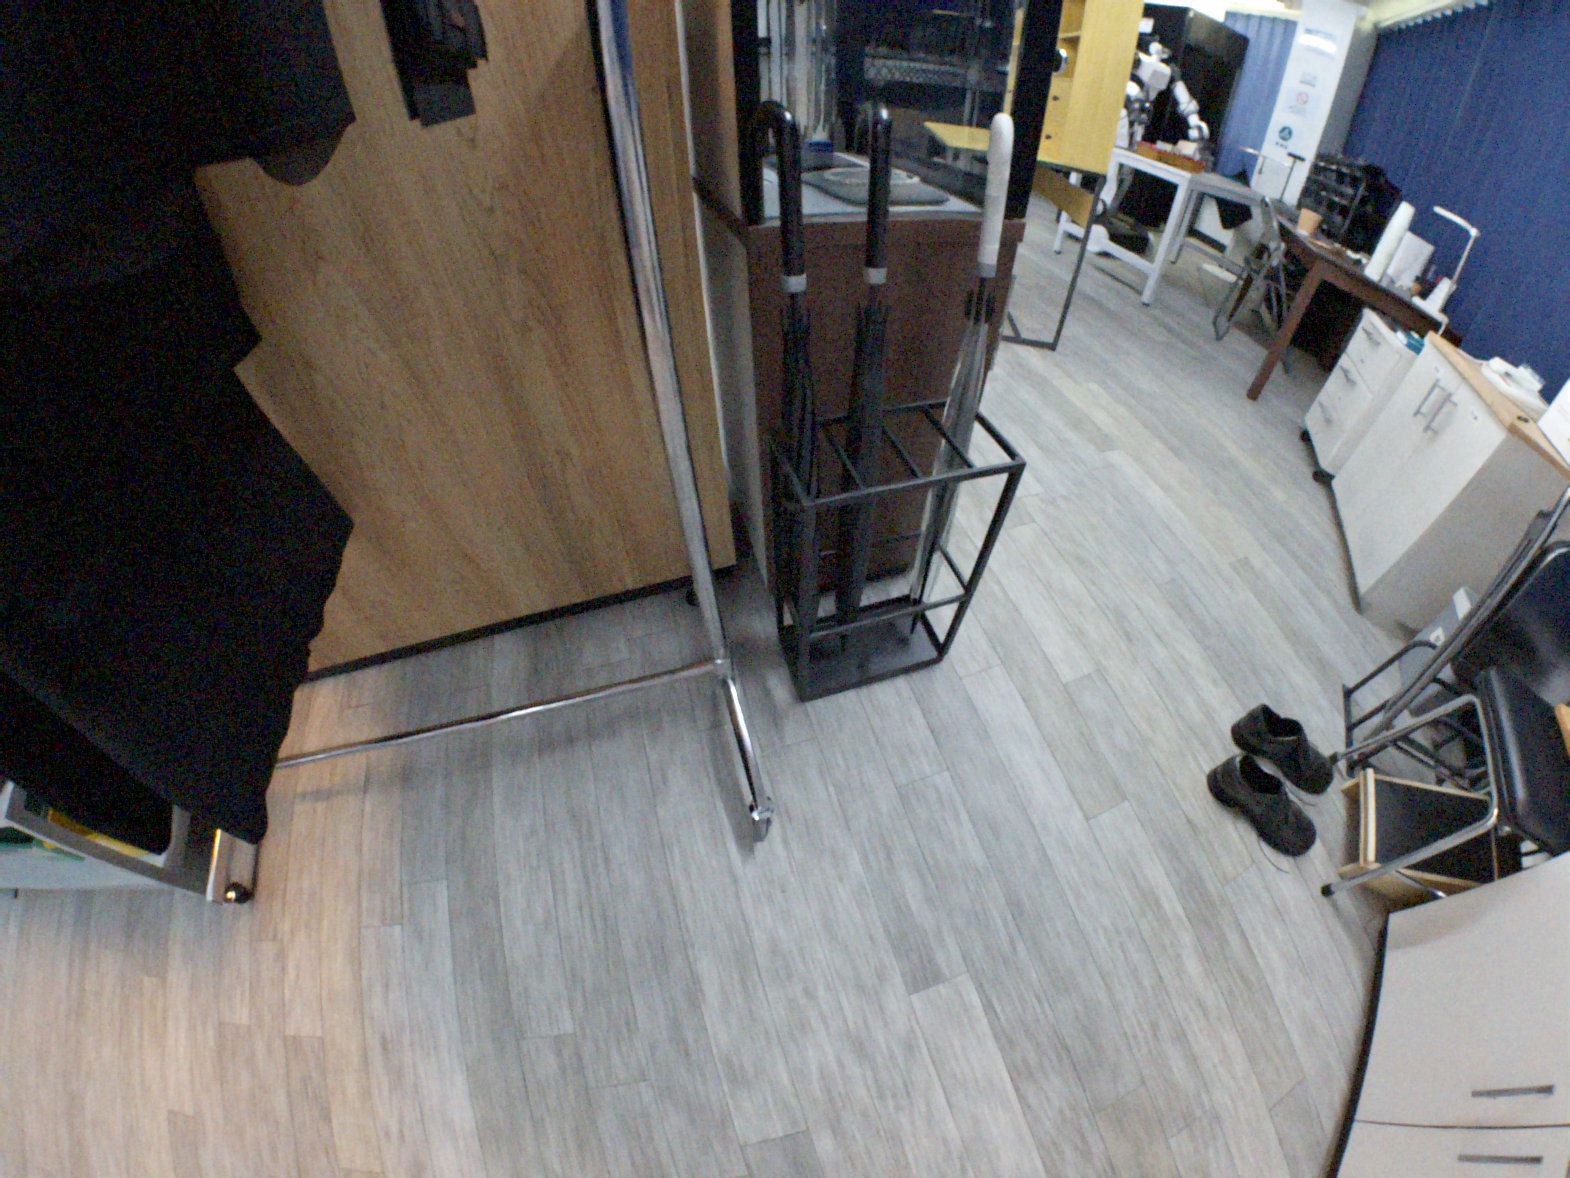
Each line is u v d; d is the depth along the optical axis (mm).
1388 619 1017
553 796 884
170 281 281
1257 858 743
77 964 461
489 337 618
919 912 760
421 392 637
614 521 944
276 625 499
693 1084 598
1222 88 2702
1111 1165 465
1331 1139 374
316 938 671
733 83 419
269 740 458
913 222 561
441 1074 565
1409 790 653
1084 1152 488
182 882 593
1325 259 1218
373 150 385
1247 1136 435
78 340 185
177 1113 365
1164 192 3412
